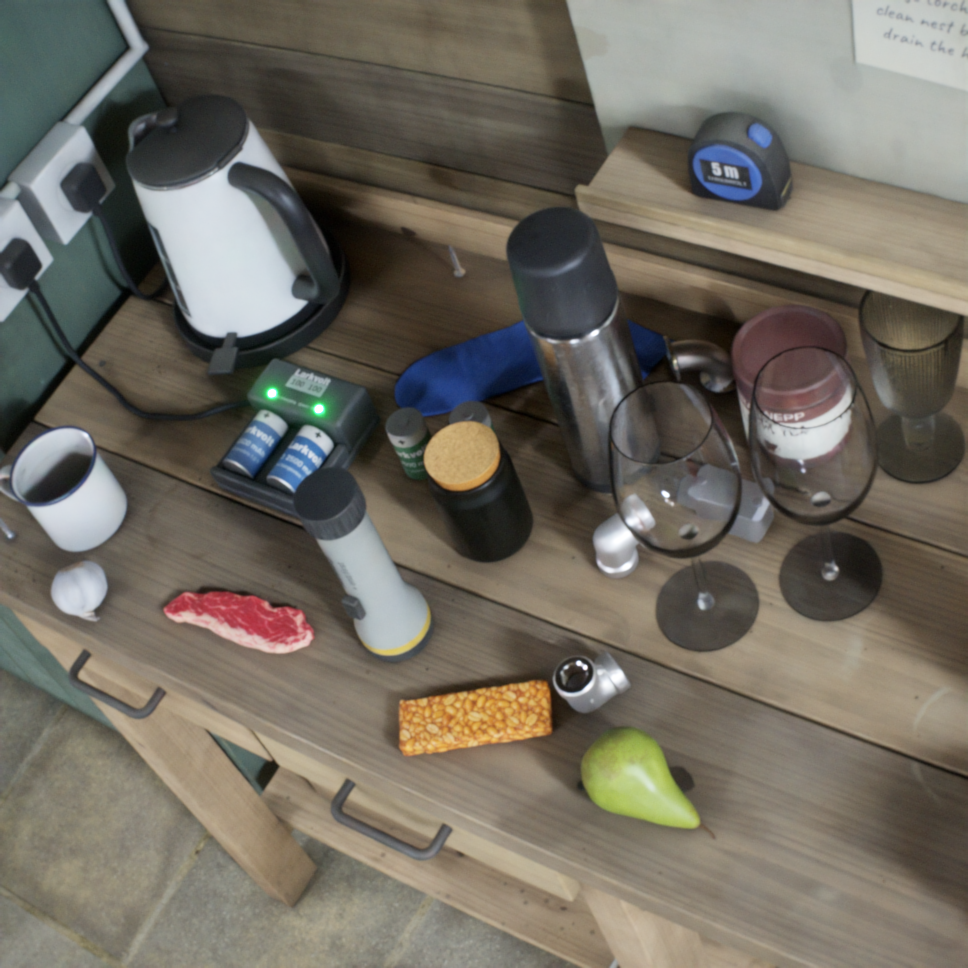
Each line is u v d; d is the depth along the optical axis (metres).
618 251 1.434
